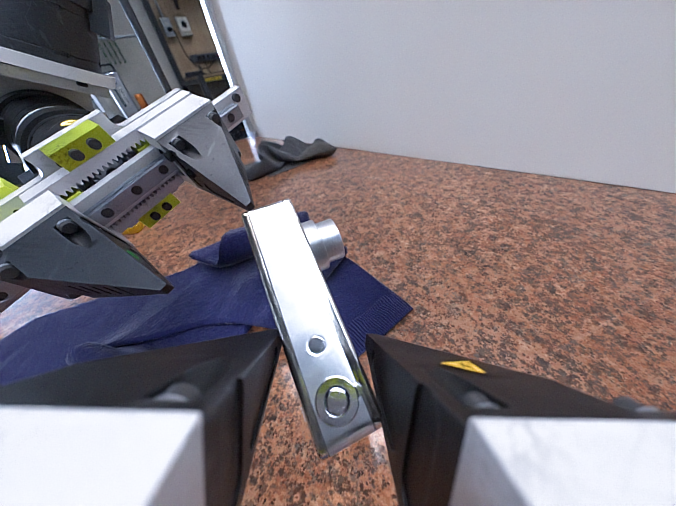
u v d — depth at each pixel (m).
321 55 0.488
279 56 0.565
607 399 0.137
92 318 0.237
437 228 0.283
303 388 0.068
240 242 0.245
